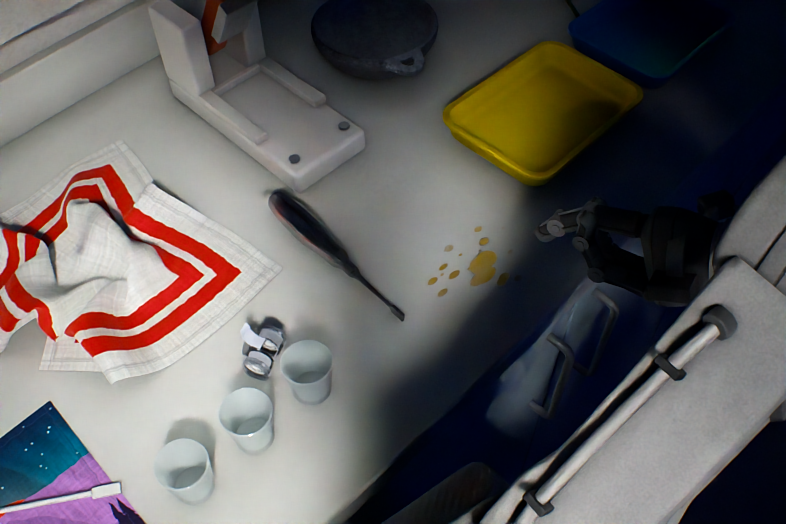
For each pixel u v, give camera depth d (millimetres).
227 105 841
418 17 930
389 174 828
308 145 814
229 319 716
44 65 845
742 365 281
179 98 899
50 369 682
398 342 700
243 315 719
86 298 717
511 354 698
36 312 687
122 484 617
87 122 888
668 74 885
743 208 282
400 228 782
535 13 1009
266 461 631
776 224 273
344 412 658
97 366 684
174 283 739
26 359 690
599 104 892
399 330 708
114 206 803
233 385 674
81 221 772
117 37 898
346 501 610
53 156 854
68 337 685
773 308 276
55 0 776
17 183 829
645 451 300
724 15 972
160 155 851
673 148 851
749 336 281
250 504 608
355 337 704
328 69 938
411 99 902
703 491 1520
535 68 925
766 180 278
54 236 779
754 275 282
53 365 685
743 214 282
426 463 781
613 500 305
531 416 1026
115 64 920
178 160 846
